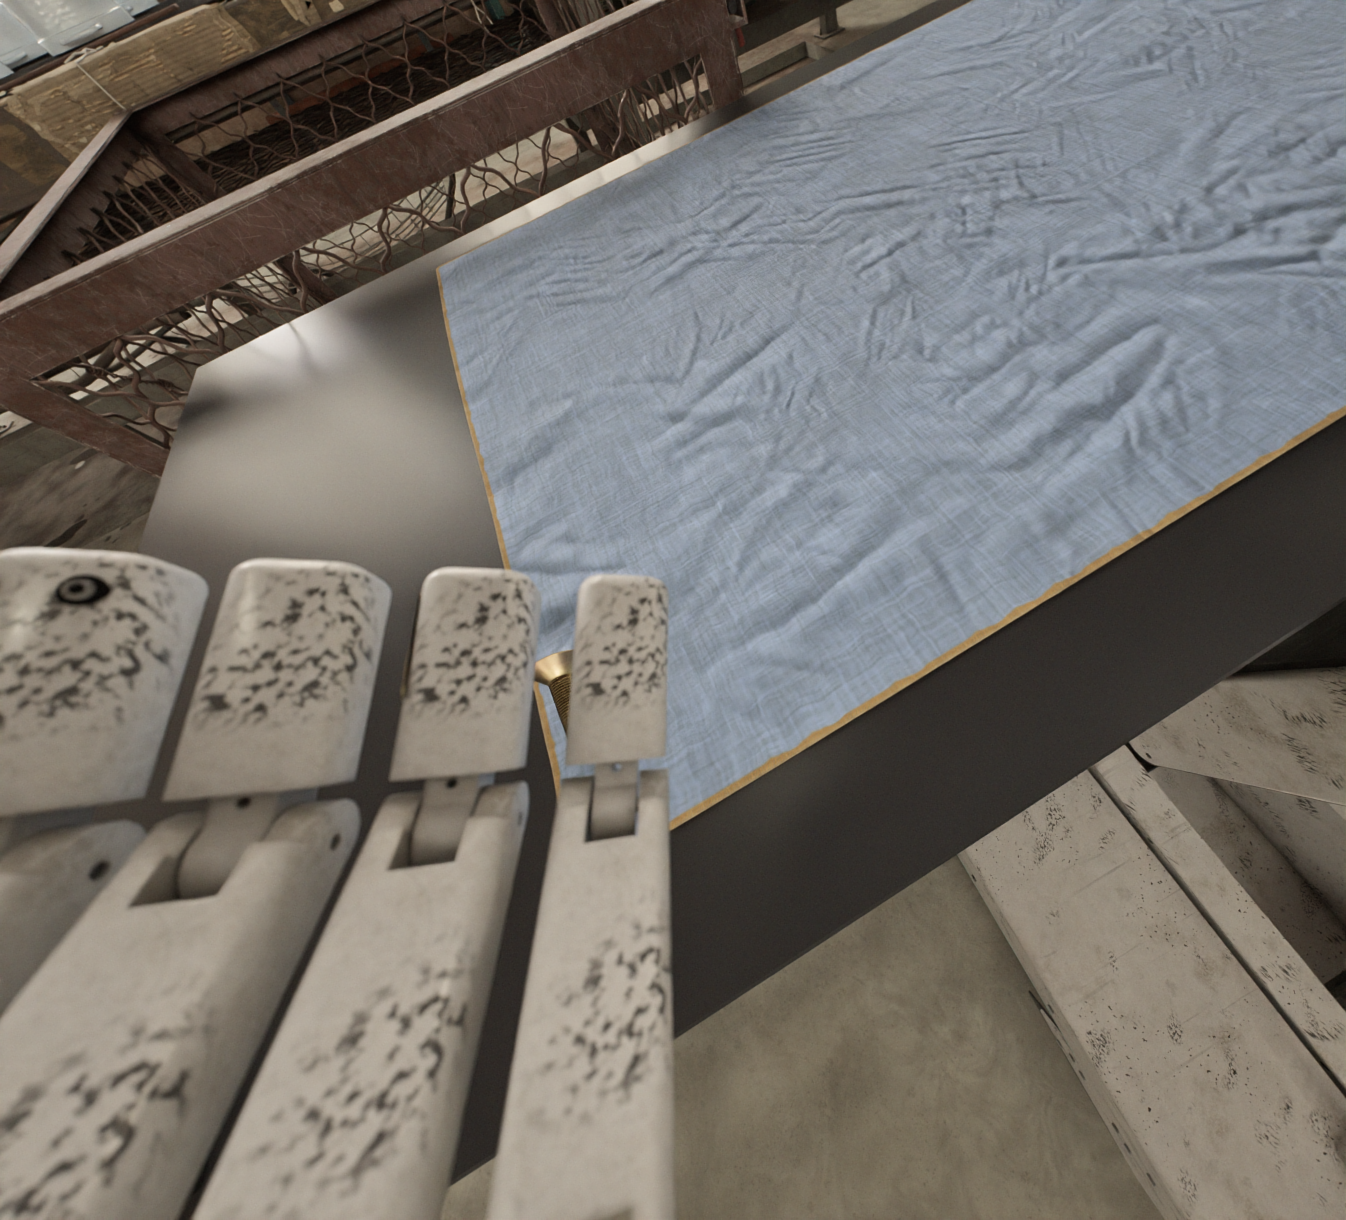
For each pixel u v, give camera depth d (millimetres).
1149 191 342
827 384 315
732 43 574
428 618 60
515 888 207
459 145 530
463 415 386
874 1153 634
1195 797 530
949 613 225
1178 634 201
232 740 50
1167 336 276
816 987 727
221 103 1104
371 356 467
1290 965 373
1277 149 335
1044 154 392
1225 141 351
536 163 2684
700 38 558
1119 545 223
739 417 317
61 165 1075
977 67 494
